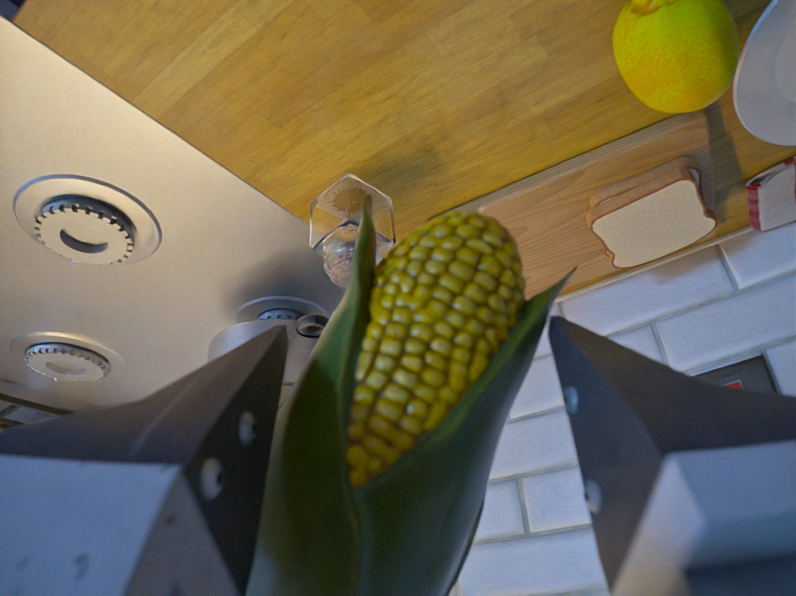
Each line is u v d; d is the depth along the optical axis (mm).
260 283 584
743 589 54
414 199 462
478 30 317
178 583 62
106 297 584
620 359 94
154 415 80
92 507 59
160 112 353
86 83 333
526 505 570
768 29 297
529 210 461
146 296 589
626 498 76
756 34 299
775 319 483
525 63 341
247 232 500
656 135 388
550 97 369
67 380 755
